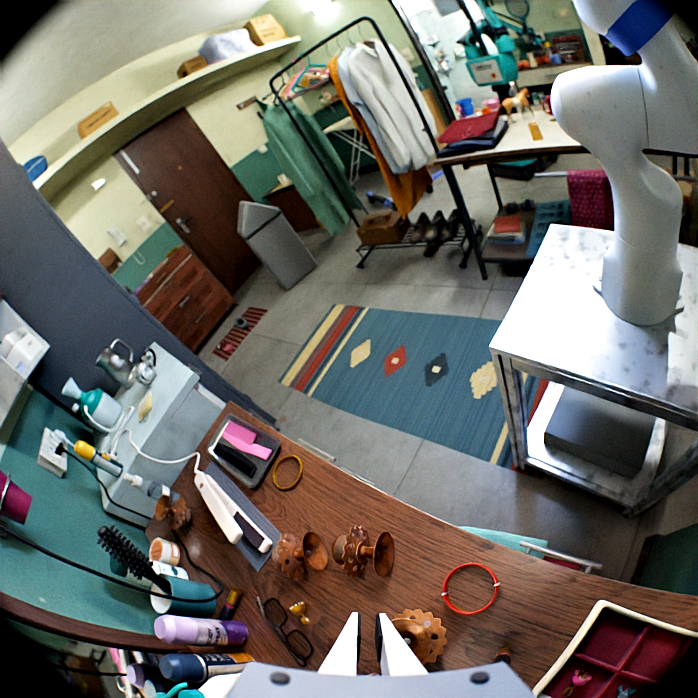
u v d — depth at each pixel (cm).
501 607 25.0
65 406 86.2
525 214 161.4
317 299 238.2
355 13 217.9
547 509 82.9
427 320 167.6
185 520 52.8
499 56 149.4
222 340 275.1
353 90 115.2
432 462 115.8
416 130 143.9
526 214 160.9
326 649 28.8
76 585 26.0
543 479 90.2
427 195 273.1
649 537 54.4
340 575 36.4
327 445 145.3
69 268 79.0
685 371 29.9
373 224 211.8
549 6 131.3
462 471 107.5
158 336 110.1
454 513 98.3
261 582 39.7
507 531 85.0
